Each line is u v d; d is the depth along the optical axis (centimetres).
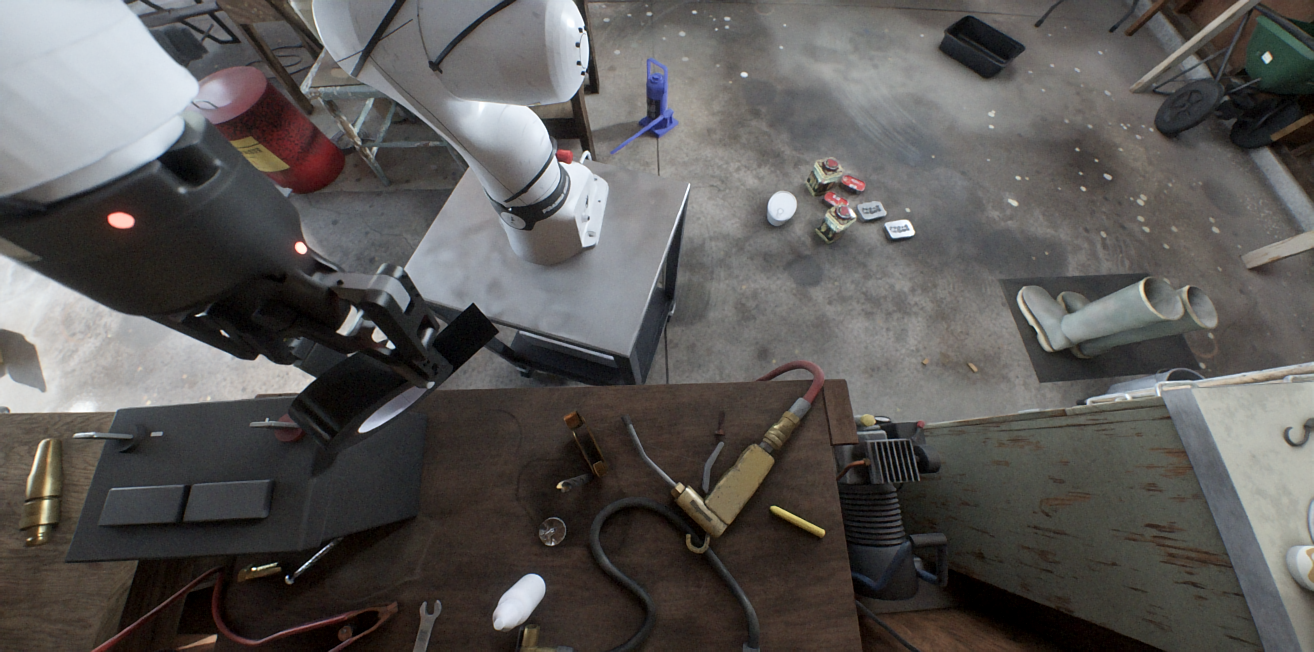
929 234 150.5
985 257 147.2
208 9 133.1
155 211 10.7
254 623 37.0
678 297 138.5
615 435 44.4
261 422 26.6
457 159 141.7
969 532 87.2
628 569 39.6
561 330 59.3
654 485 42.6
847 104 175.5
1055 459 67.2
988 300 140.6
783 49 188.7
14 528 37.5
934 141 168.6
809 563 40.1
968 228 152.0
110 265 10.7
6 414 41.7
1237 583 43.1
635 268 63.3
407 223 148.0
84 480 39.4
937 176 161.3
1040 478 70.0
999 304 140.1
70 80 8.2
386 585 38.6
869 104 175.9
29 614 34.8
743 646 35.8
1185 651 47.8
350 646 36.6
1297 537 41.0
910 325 136.3
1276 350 135.6
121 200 10.0
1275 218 159.2
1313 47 126.6
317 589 38.2
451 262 63.2
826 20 198.5
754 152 163.5
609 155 161.4
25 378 123.5
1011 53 186.4
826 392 46.6
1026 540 72.7
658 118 156.7
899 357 132.0
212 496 26.7
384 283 16.4
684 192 69.0
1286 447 44.8
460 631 37.3
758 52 187.4
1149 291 106.1
